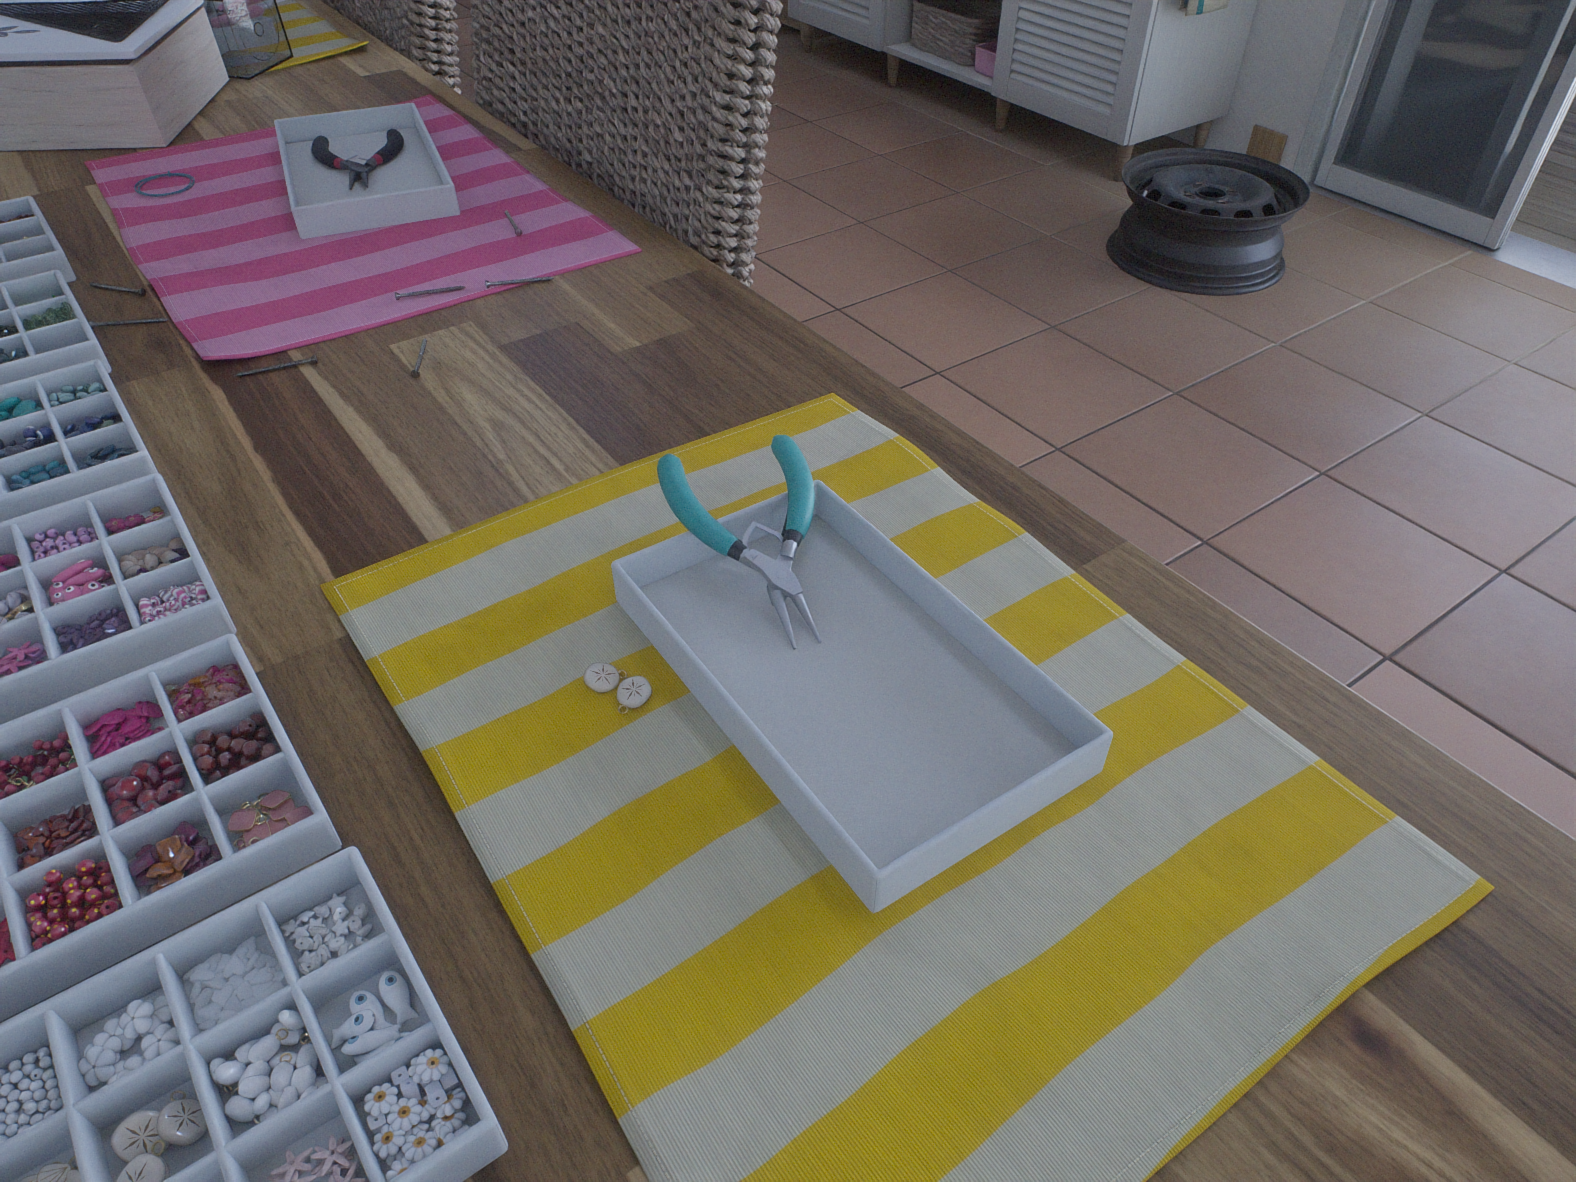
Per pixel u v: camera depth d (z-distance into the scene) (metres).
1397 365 2.177
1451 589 1.672
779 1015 0.373
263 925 0.389
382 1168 0.333
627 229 0.855
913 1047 0.366
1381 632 1.600
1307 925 0.399
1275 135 2.860
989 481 0.608
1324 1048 0.368
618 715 0.474
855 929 0.398
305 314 0.743
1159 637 0.516
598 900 0.406
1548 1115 0.352
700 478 0.605
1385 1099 0.355
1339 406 2.061
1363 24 2.613
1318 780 0.450
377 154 0.928
